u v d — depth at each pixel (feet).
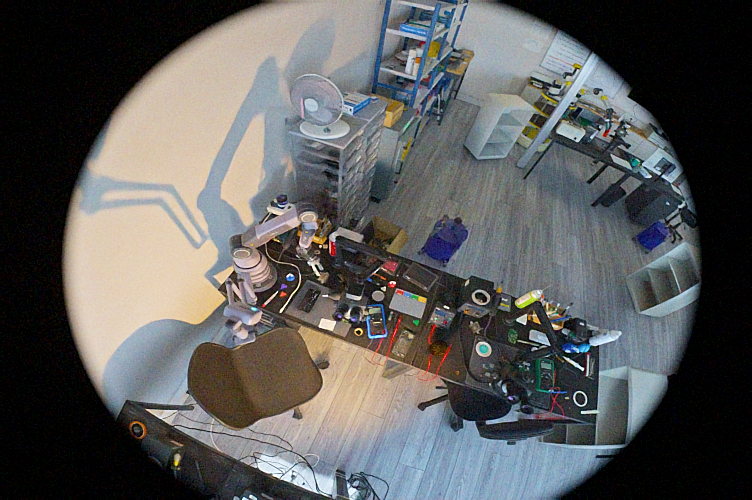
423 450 5.712
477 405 4.995
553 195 11.697
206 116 3.347
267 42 3.573
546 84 12.826
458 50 12.520
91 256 2.607
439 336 4.793
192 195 3.793
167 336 4.471
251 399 4.376
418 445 5.760
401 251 8.692
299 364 4.883
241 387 4.411
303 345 5.116
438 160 11.738
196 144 3.429
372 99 5.971
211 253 4.809
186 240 4.069
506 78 13.970
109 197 2.571
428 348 4.644
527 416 6.401
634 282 9.299
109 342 3.234
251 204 5.349
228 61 3.160
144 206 3.090
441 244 7.773
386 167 8.169
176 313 4.499
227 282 3.250
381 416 6.011
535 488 5.406
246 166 4.671
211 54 2.843
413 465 5.511
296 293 4.848
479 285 4.937
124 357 3.598
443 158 11.882
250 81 3.738
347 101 5.591
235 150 4.216
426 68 7.923
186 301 4.649
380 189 9.022
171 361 4.817
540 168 12.791
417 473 5.425
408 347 4.599
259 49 3.521
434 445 5.799
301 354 4.991
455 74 11.143
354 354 6.712
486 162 12.251
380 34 6.510
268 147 5.008
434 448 5.763
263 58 3.704
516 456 5.831
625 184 13.686
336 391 6.177
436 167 11.428
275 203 5.076
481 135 11.384
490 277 8.637
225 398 3.848
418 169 11.165
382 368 6.622
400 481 5.294
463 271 8.611
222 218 4.691
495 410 4.982
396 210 9.670
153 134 2.749
